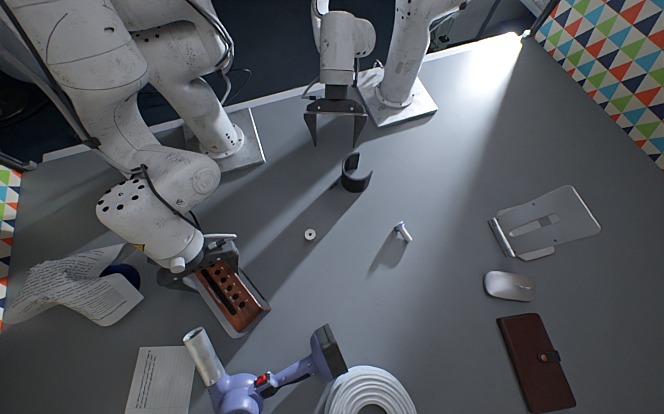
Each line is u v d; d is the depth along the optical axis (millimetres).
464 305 573
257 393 452
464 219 652
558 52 858
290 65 1908
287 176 699
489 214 657
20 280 593
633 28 676
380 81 800
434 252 619
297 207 664
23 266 606
